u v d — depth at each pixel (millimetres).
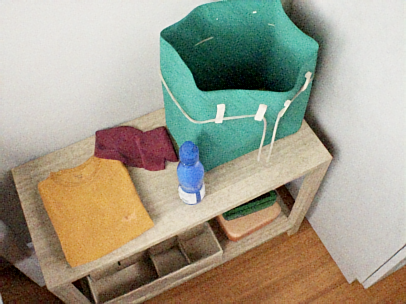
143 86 951
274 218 1250
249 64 962
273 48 954
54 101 860
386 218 944
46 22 708
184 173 801
